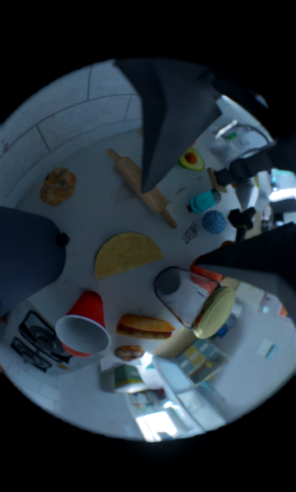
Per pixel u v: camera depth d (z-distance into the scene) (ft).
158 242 0.785
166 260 0.816
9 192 0.238
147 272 0.771
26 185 0.351
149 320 0.693
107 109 0.279
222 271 0.173
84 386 0.719
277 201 6.488
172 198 0.804
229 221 1.041
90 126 0.364
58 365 0.532
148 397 3.585
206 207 0.795
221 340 4.707
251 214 0.805
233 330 4.685
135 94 0.208
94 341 0.384
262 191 5.044
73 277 0.599
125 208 0.691
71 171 0.529
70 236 0.582
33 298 0.467
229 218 1.034
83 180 0.573
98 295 0.633
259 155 0.316
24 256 0.210
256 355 1.934
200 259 0.244
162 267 0.809
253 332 3.388
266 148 0.224
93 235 0.635
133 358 0.697
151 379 4.584
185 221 0.856
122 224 0.693
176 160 0.174
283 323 1.863
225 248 0.204
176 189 0.813
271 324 2.653
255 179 1.673
